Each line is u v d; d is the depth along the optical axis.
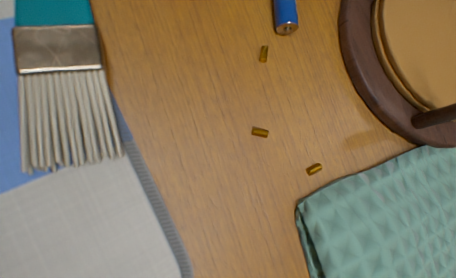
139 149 0.123
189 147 0.130
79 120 0.110
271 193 0.138
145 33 0.132
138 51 0.130
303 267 0.136
